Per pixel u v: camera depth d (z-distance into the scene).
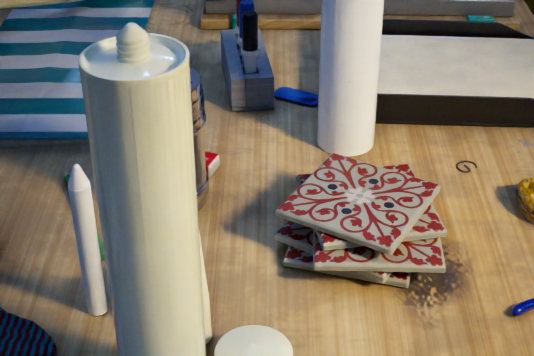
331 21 0.684
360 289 0.603
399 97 0.776
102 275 0.568
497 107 0.777
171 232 0.426
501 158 0.743
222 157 0.745
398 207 0.616
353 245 0.599
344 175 0.650
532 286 0.604
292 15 0.969
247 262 0.627
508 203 0.688
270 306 0.588
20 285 0.606
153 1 1.033
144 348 0.465
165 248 0.429
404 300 0.593
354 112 0.721
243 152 0.751
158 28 0.970
